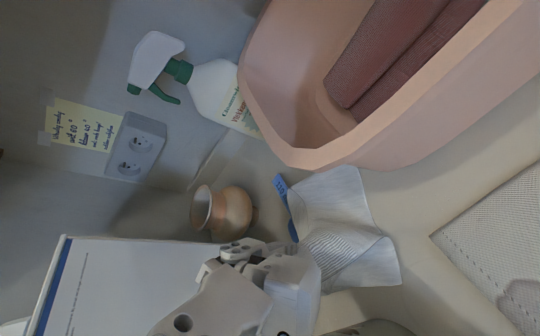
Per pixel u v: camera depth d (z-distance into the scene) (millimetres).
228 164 560
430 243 219
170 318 74
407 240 233
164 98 325
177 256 237
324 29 348
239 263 142
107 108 401
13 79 335
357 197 284
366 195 278
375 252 239
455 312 195
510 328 171
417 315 213
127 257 208
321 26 344
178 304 209
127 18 324
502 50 147
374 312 240
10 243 340
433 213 223
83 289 176
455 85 155
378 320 226
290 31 337
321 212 284
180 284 221
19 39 307
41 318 154
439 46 231
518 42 148
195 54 383
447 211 215
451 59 123
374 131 146
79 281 178
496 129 205
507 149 196
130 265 205
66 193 431
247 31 382
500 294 171
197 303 83
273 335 119
